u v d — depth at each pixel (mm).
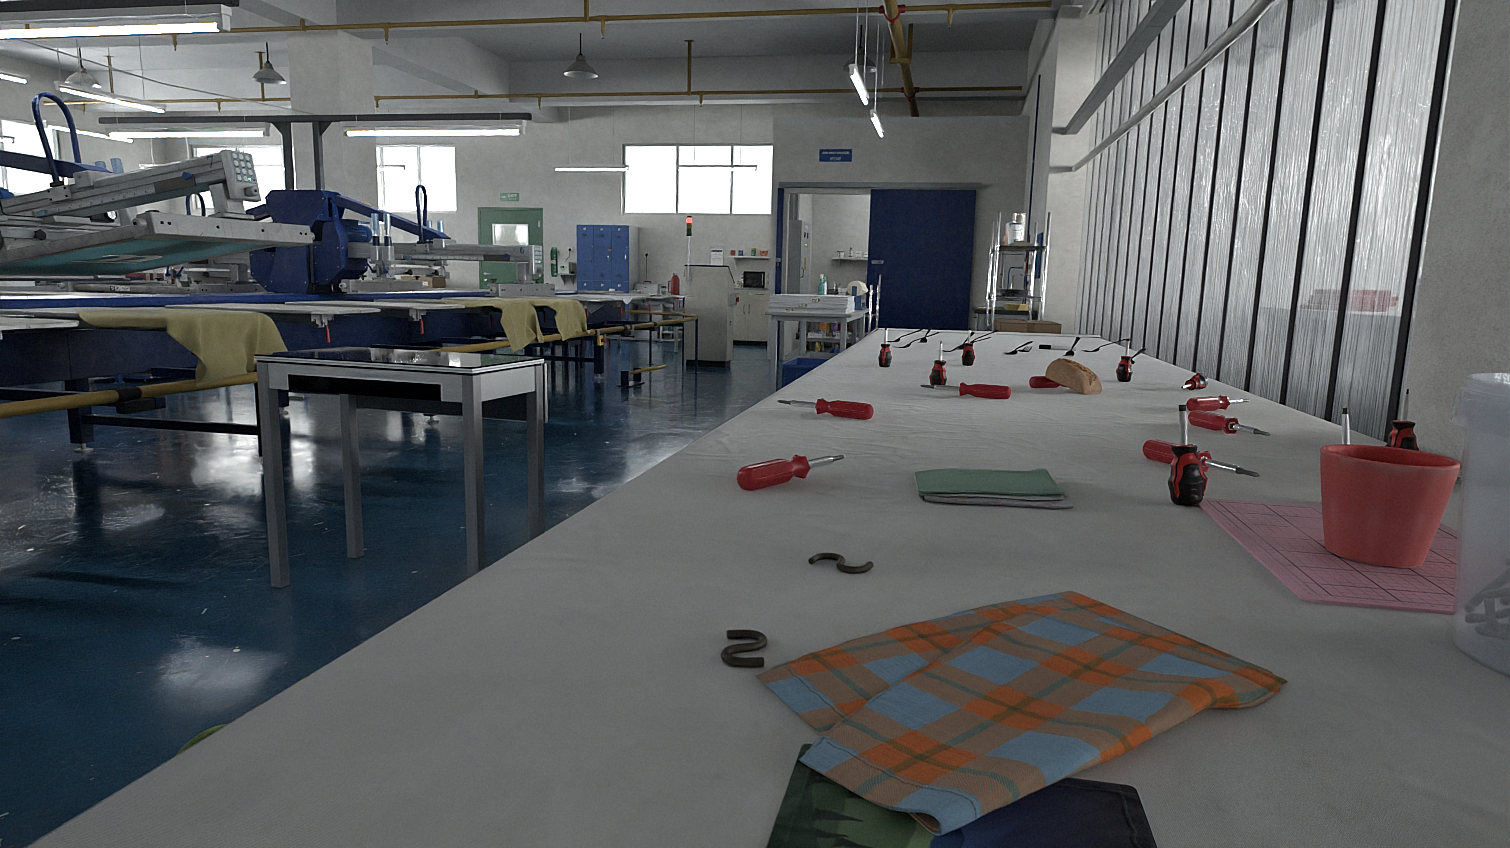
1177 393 2185
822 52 12408
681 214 15088
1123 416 1764
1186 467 1032
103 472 4616
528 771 454
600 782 447
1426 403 1552
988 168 11269
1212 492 1118
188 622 2707
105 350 3777
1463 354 1450
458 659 581
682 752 476
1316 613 705
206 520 3794
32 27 10460
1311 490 1146
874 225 11584
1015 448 1387
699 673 572
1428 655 628
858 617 672
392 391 2767
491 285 5312
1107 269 6700
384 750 470
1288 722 527
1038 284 8714
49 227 3508
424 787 439
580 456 5331
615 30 9368
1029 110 11241
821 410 1683
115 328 3513
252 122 5852
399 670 563
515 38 12081
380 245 5766
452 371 2680
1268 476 1225
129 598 2889
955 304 11542
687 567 780
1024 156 11164
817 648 614
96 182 3402
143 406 3043
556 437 5932
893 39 8880
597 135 15090
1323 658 619
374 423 6294
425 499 4235
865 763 458
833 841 401
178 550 3386
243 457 5064
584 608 679
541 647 606
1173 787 453
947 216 11393
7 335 3381
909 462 1258
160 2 3279
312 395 7600
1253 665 601
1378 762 483
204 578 3091
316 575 3149
